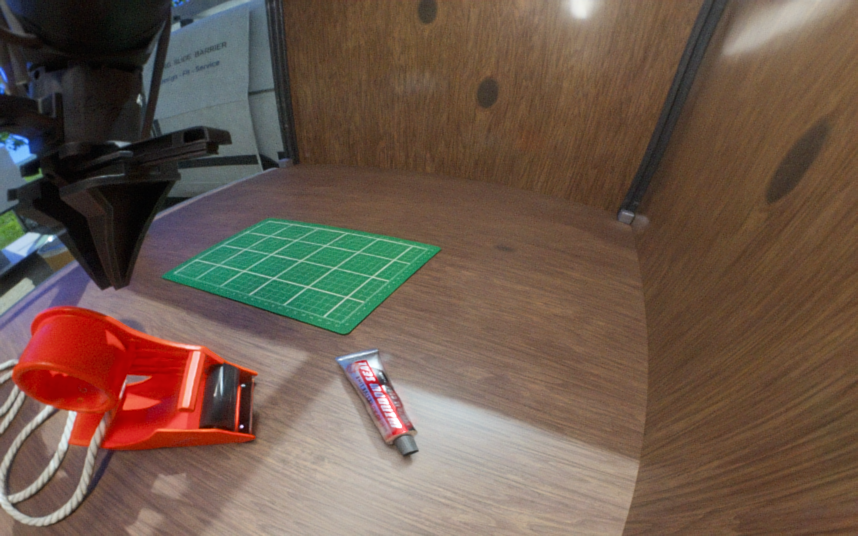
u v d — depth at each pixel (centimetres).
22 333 30.4
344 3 28.0
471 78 41.7
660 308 30.5
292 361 27.9
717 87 16.9
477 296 34.5
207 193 61.9
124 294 34.9
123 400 23.4
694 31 15.2
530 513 19.8
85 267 13.5
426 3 26.1
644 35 20.2
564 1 19.4
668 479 17.3
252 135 133.1
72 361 13.6
